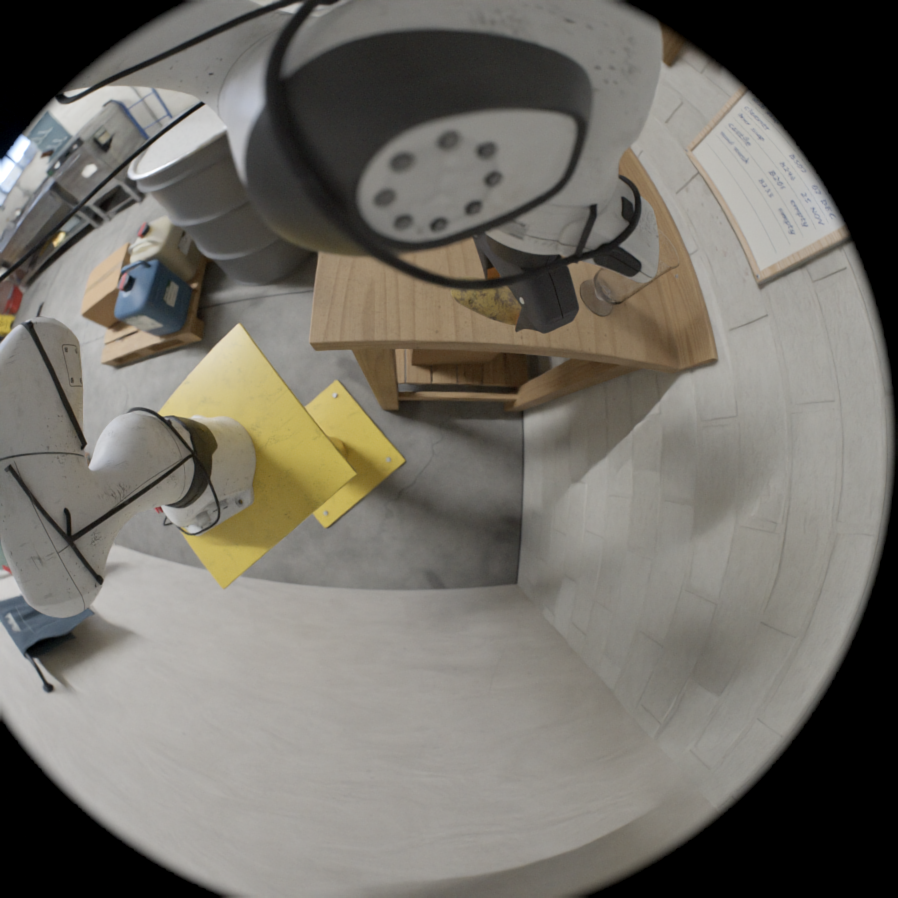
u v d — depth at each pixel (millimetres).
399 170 52
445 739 426
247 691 519
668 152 230
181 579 1069
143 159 453
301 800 232
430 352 938
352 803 245
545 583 964
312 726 447
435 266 393
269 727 415
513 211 78
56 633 292
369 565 1245
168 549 1237
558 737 370
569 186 89
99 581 134
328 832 166
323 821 191
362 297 390
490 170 58
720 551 286
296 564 1242
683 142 176
